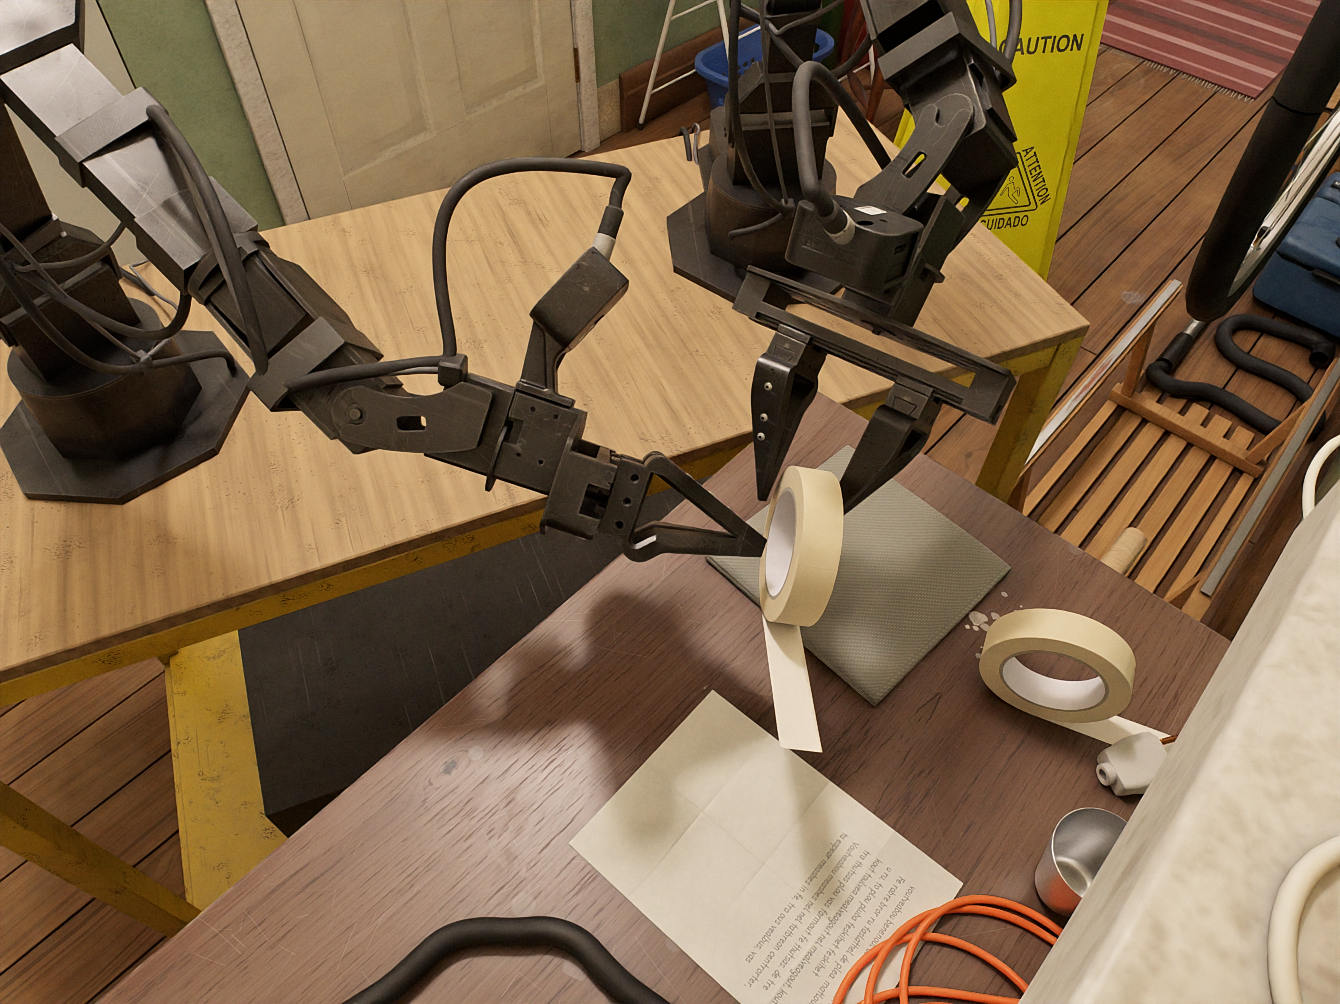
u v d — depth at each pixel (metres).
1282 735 0.153
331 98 1.871
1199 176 2.465
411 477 0.730
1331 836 0.141
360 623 1.261
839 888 0.478
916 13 0.437
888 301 0.430
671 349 0.828
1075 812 0.450
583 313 0.433
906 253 0.387
